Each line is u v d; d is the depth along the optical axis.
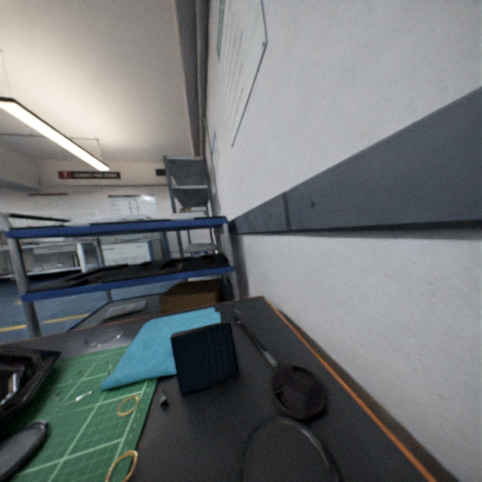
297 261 0.359
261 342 0.285
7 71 1.541
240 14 0.429
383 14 0.149
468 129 0.102
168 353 0.266
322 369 0.222
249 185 0.592
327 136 0.230
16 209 3.051
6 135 2.394
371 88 0.168
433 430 0.163
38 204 3.129
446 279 0.137
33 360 0.259
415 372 0.170
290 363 0.236
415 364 0.169
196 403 0.191
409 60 0.138
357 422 0.160
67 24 1.249
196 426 0.168
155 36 1.368
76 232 0.655
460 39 0.112
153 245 3.073
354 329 0.238
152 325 0.358
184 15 0.836
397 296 0.175
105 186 3.408
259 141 0.450
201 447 0.151
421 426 0.173
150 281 0.729
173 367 0.238
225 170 0.978
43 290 0.636
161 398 0.195
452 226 0.119
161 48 1.459
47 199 3.162
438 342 0.149
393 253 0.173
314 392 0.185
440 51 0.121
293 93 0.285
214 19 0.691
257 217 0.502
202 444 0.153
